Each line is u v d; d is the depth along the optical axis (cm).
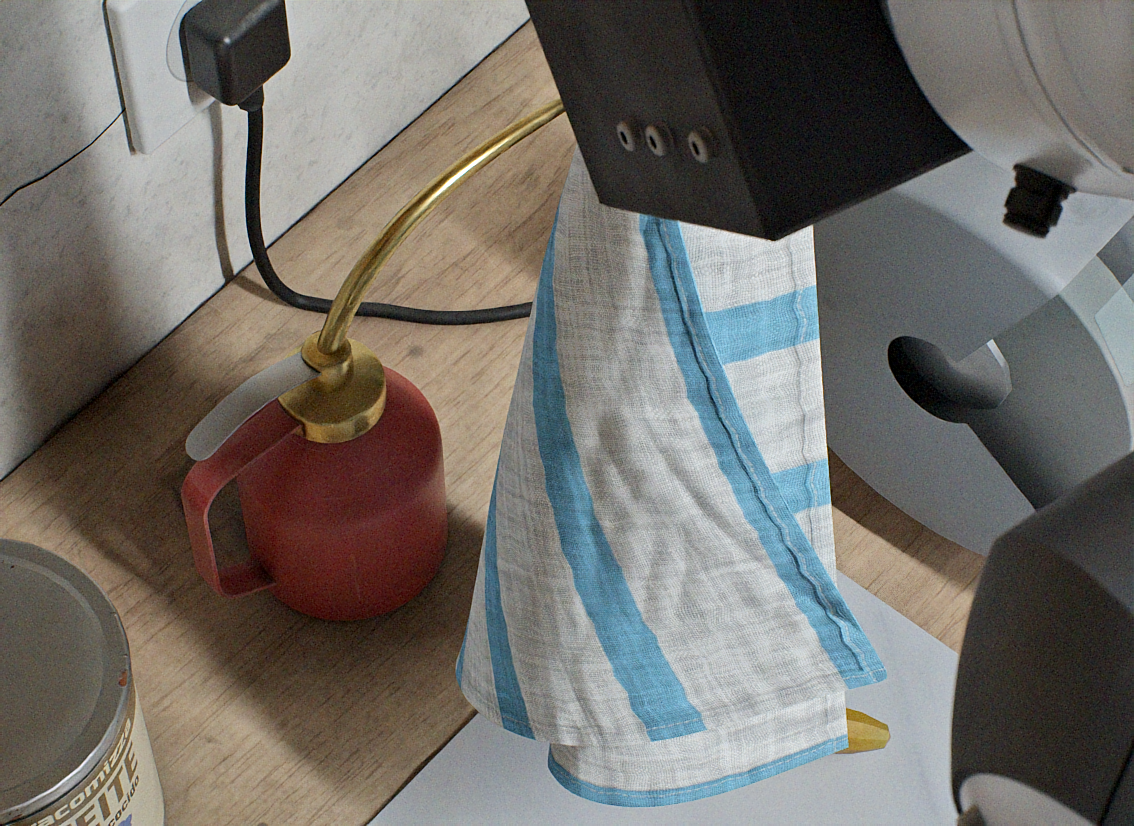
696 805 110.9
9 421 117.9
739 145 53.3
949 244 100.3
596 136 60.0
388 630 115.4
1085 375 102.8
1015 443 108.6
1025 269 98.5
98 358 120.6
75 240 114.3
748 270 79.9
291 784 111.7
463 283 124.7
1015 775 42.1
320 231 126.2
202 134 117.3
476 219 126.5
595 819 110.6
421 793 111.2
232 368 122.3
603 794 95.9
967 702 43.7
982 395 107.3
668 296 79.8
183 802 111.3
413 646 115.0
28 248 112.1
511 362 122.4
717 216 55.6
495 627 95.9
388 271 125.0
